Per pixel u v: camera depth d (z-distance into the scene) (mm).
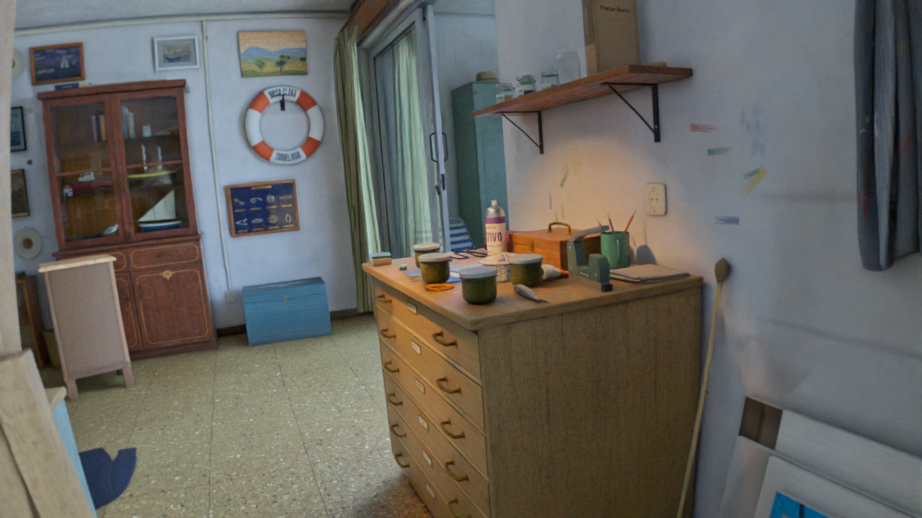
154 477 2080
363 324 4372
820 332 1070
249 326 3924
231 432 2507
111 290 3083
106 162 3769
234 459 2239
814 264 1068
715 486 1391
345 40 4007
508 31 2102
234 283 4261
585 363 1242
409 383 1707
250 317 3919
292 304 4015
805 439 1076
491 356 1148
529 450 1213
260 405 2828
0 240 353
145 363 3637
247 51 4062
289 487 2007
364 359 3502
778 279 1157
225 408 2802
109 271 3070
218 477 2087
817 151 1027
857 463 959
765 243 1179
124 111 3608
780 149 1109
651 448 1356
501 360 1159
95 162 3737
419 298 1392
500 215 1746
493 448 1177
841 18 925
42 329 3669
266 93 4103
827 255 1037
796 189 1086
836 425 1046
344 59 4153
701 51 1265
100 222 3801
